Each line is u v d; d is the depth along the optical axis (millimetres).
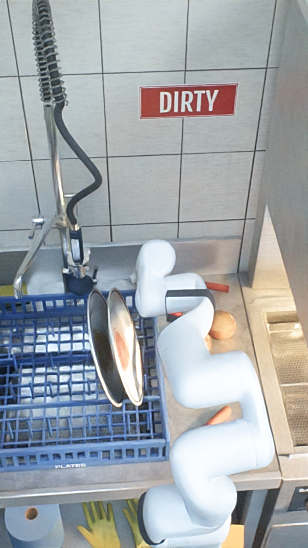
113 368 1851
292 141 1475
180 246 2074
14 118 1722
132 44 1600
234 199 1980
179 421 1817
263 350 1980
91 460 1705
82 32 1569
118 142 1801
